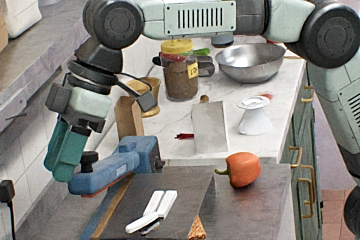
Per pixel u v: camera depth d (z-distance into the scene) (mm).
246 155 2191
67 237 2074
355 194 1559
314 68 1418
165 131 2574
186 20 1281
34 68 1507
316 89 1442
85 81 1258
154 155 2215
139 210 2010
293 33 1341
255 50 2960
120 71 1268
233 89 2817
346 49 1364
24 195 2062
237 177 2175
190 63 2801
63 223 2139
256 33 1327
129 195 2084
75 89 1258
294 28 1339
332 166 4029
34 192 2116
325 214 3874
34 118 2073
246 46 2961
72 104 1251
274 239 1989
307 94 3228
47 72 1560
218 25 1300
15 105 1411
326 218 3841
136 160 2126
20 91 1431
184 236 1880
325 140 3987
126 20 1245
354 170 1482
